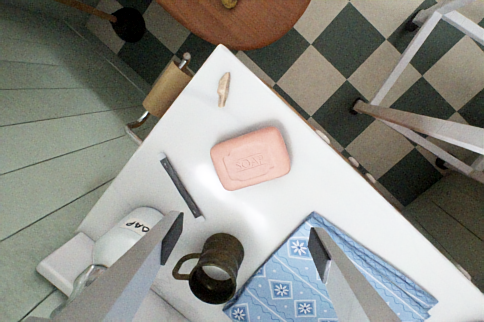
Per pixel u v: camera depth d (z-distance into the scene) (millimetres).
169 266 402
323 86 1063
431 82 1007
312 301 375
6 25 716
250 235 370
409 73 1009
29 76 630
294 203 349
